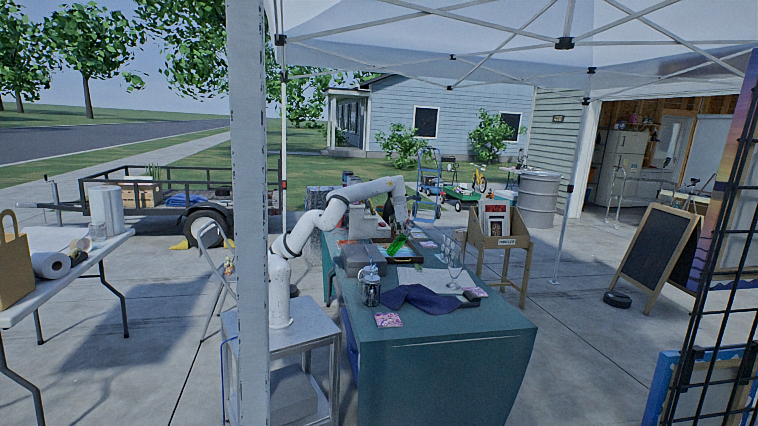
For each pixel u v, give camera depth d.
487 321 1.613
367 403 1.532
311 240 3.941
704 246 0.660
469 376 1.611
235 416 1.790
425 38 2.864
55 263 1.812
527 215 6.126
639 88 5.554
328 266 3.195
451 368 1.566
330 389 1.794
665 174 8.222
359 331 1.480
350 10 2.582
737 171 0.612
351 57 3.008
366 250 2.137
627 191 8.024
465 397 1.675
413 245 2.413
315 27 2.755
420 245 2.551
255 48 0.327
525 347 1.611
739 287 0.697
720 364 0.736
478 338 1.536
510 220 3.462
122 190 4.256
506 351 1.595
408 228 1.858
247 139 0.343
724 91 4.560
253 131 0.343
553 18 2.744
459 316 1.641
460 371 1.586
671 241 3.323
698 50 2.046
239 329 0.385
